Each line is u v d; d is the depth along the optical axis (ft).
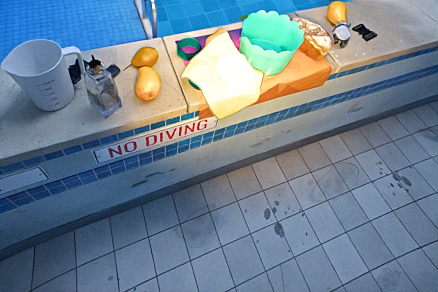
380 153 5.815
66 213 3.887
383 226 4.969
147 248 4.390
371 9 4.104
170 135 3.278
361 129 6.117
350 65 3.441
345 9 3.745
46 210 3.580
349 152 5.752
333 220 4.928
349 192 5.255
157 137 3.196
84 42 3.566
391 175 5.551
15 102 2.625
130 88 2.844
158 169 3.936
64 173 3.056
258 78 3.092
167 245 4.440
